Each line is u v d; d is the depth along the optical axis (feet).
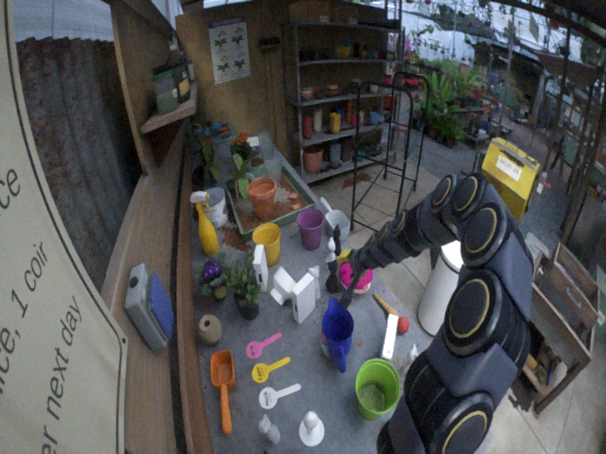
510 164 3.628
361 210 8.870
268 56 8.167
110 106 1.745
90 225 1.256
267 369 2.074
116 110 1.938
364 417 1.655
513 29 6.130
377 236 1.420
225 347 2.246
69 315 0.525
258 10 7.156
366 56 8.621
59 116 0.870
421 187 9.917
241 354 2.194
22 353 0.241
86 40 1.159
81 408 0.432
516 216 3.765
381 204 9.088
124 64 1.532
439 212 0.774
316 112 9.244
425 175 10.733
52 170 0.810
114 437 0.548
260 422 1.452
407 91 4.866
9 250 0.261
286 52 8.394
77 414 0.400
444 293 4.330
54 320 0.431
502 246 0.390
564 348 2.262
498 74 32.338
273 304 2.625
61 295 0.502
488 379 0.322
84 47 1.159
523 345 0.321
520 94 21.340
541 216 7.793
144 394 0.986
